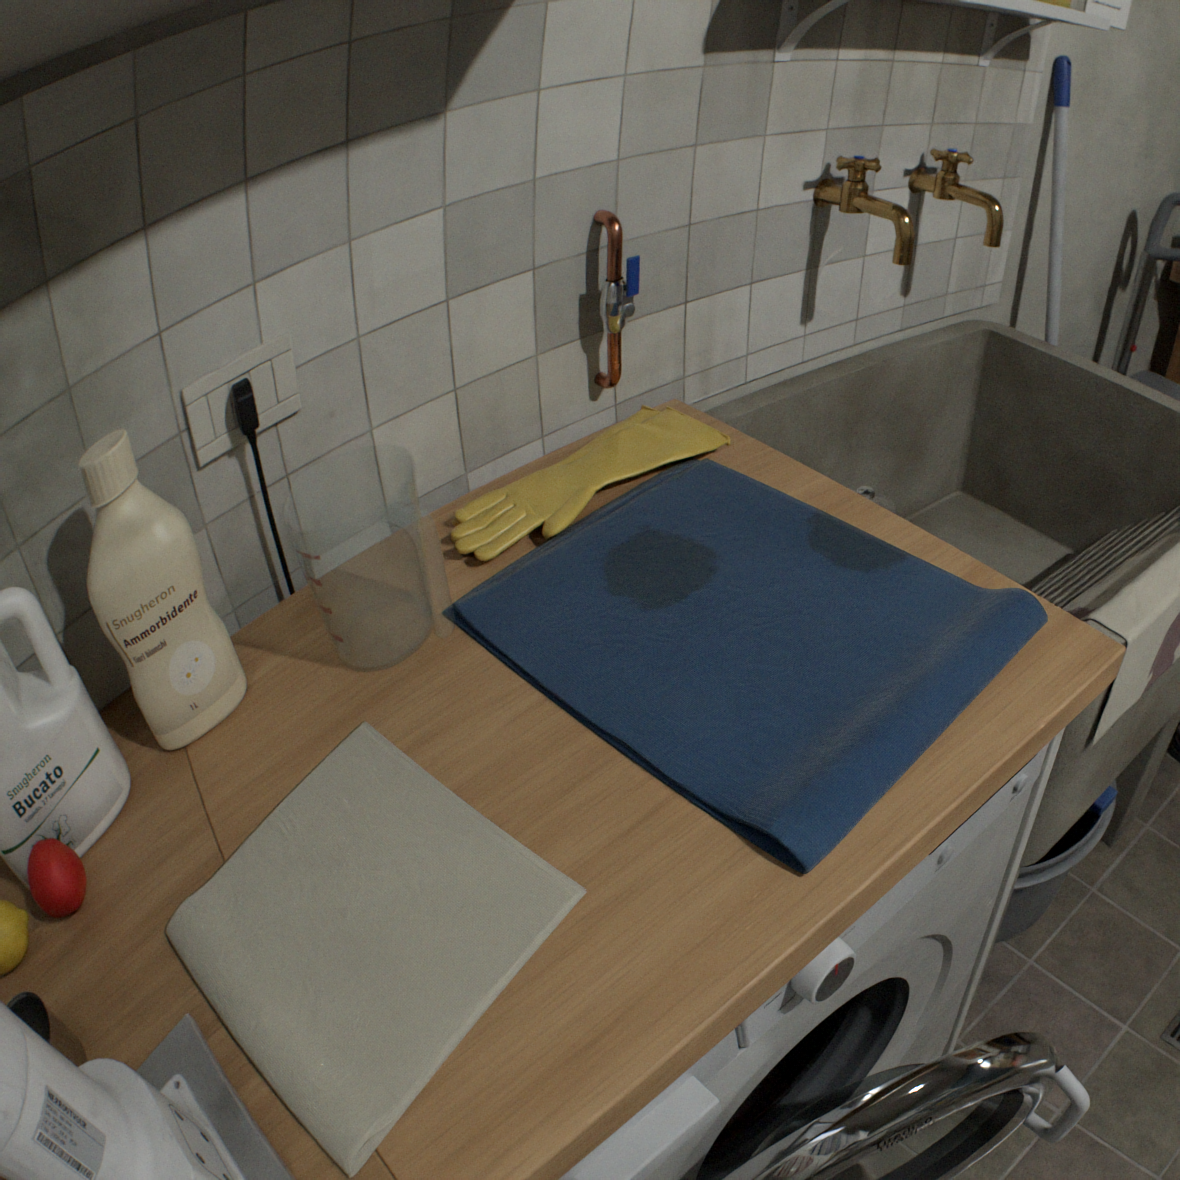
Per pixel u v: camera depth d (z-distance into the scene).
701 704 0.614
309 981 0.402
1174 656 1.039
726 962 0.486
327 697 0.562
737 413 1.047
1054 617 0.746
